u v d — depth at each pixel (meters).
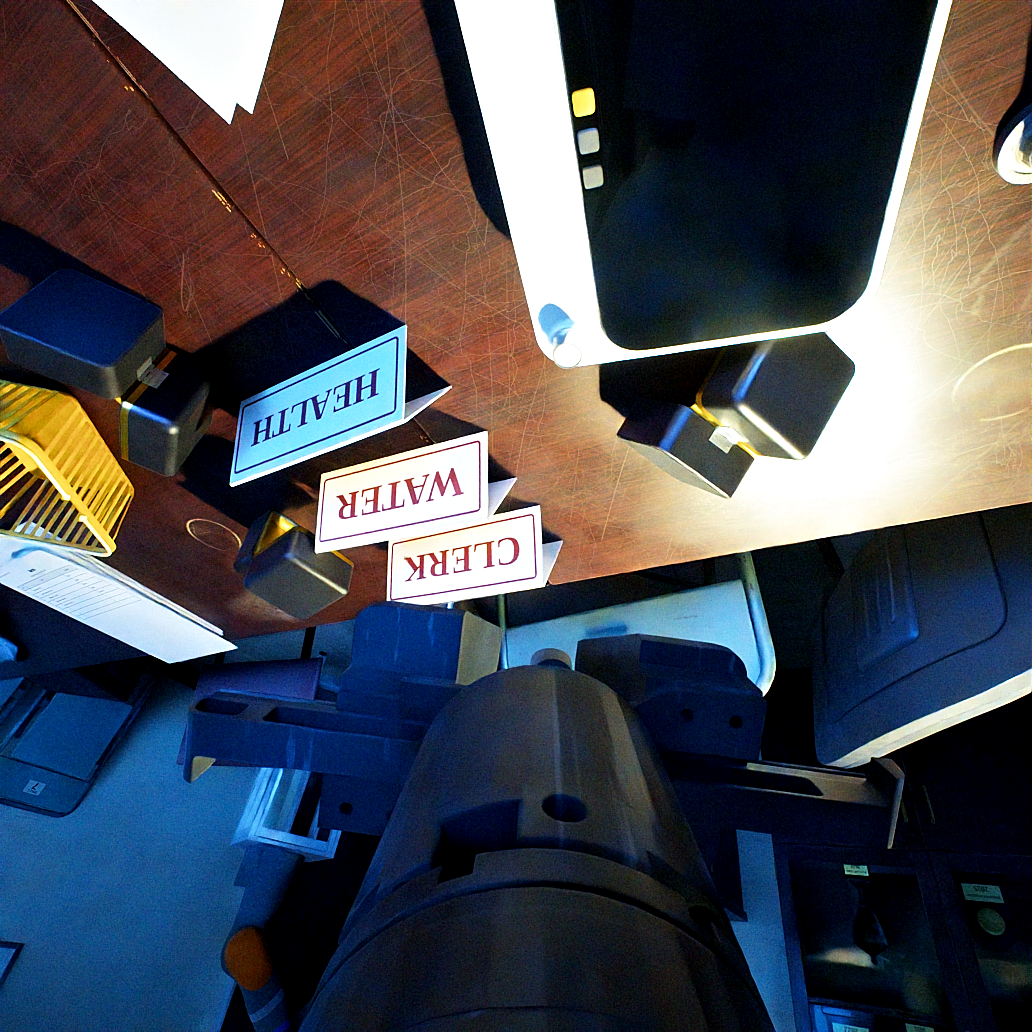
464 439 0.481
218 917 3.168
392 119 0.305
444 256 0.360
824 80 0.219
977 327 0.349
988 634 0.621
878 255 0.271
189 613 0.849
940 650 0.671
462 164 0.317
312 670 1.302
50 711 2.614
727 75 0.221
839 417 0.415
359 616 0.147
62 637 1.016
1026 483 0.438
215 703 0.138
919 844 1.749
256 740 0.129
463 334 0.404
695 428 0.365
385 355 0.403
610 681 0.170
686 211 0.261
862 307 0.293
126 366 0.396
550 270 0.294
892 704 0.709
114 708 2.829
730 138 0.237
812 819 0.127
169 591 0.804
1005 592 0.621
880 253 0.271
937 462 0.434
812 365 0.335
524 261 0.291
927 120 0.273
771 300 0.290
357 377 0.412
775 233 0.265
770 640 0.731
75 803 2.682
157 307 0.421
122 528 0.684
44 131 0.335
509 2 0.214
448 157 0.315
